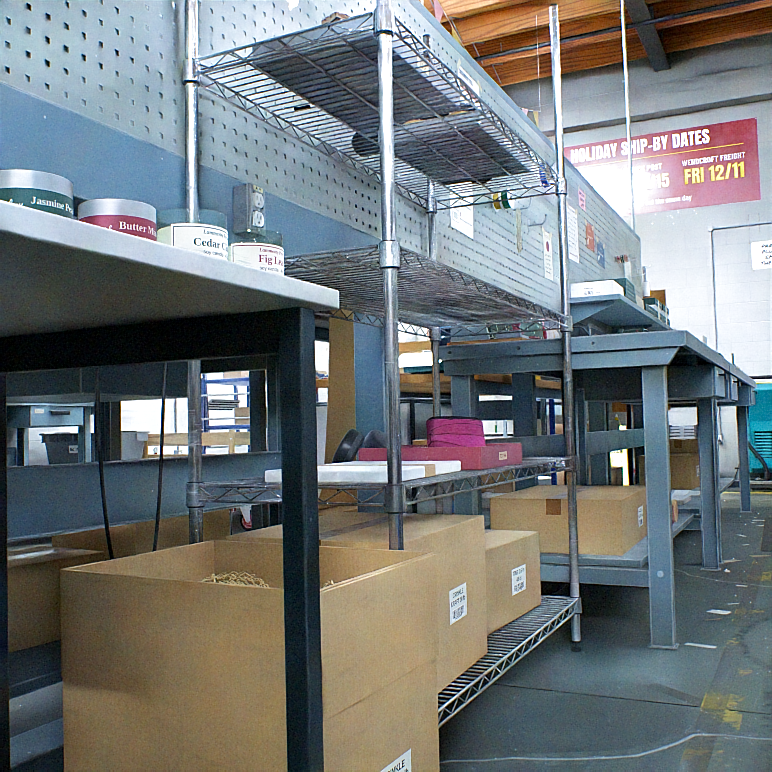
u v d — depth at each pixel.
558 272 4.099
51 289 0.767
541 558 2.622
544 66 9.332
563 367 2.447
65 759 1.160
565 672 2.198
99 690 1.133
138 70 1.515
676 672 2.167
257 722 1.007
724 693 1.985
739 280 8.661
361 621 1.058
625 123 9.232
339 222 2.159
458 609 1.690
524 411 3.646
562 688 2.065
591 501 2.622
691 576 3.500
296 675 0.898
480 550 1.832
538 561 2.329
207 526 2.104
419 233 2.614
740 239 8.670
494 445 1.924
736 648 2.374
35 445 5.640
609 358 2.475
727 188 8.740
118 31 1.474
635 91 9.007
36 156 1.300
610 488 3.028
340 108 1.872
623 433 5.251
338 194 2.163
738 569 3.628
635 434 5.619
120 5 1.479
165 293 0.806
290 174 1.961
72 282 0.734
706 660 2.267
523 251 3.593
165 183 1.568
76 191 1.371
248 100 1.799
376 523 1.747
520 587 2.201
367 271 1.664
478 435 1.937
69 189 0.646
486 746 1.702
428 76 1.705
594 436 4.528
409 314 2.295
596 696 1.996
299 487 0.904
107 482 1.570
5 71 1.370
